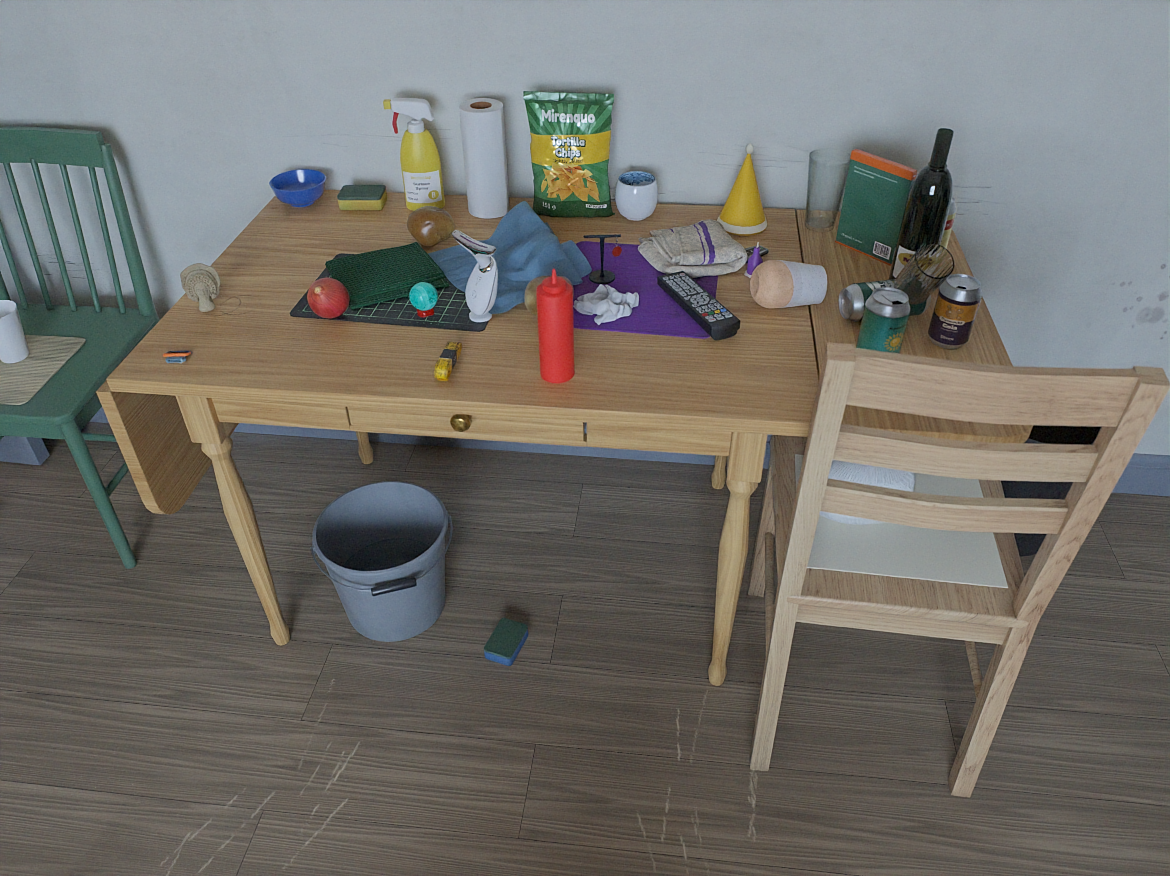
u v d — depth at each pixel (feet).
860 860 5.234
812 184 6.377
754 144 6.251
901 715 5.987
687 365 4.905
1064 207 6.268
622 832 5.378
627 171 6.476
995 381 3.662
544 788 5.602
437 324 5.237
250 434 8.378
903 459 4.053
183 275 5.245
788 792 5.568
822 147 6.209
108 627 6.616
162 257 7.381
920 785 5.596
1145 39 5.565
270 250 5.995
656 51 5.947
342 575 6.027
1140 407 3.663
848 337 5.112
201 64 6.353
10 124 6.805
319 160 6.698
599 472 7.922
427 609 6.436
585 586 6.893
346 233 6.181
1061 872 5.168
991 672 5.015
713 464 7.985
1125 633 6.499
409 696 6.134
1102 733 5.867
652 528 7.375
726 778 5.645
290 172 6.613
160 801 5.552
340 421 5.114
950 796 5.537
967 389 3.707
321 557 6.028
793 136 6.186
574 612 6.695
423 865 5.232
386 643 6.485
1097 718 5.954
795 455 5.751
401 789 5.604
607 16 5.849
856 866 5.207
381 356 4.997
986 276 6.651
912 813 5.454
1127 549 7.147
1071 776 5.633
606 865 5.224
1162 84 5.711
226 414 5.181
